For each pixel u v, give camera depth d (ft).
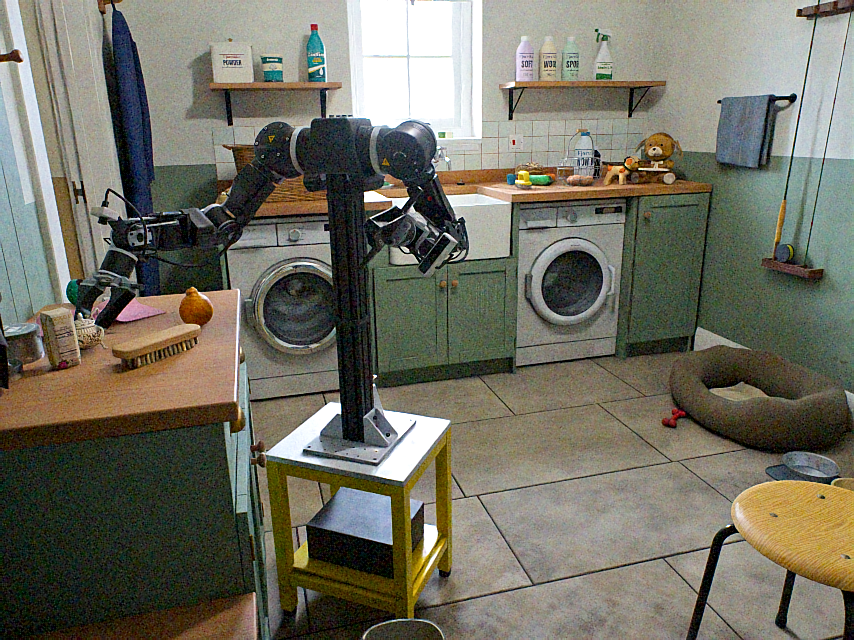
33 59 7.642
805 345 9.118
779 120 9.179
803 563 3.779
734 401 8.236
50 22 7.529
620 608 5.471
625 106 11.976
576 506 6.936
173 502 3.304
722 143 9.950
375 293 9.520
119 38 8.258
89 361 3.827
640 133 12.190
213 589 3.506
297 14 10.085
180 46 9.785
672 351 11.520
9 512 3.098
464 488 7.323
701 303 11.186
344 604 5.585
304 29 10.172
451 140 11.242
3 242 4.373
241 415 3.872
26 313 4.668
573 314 10.711
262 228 9.021
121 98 8.273
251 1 9.866
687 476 7.472
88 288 4.094
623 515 6.759
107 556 3.292
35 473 3.078
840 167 8.307
